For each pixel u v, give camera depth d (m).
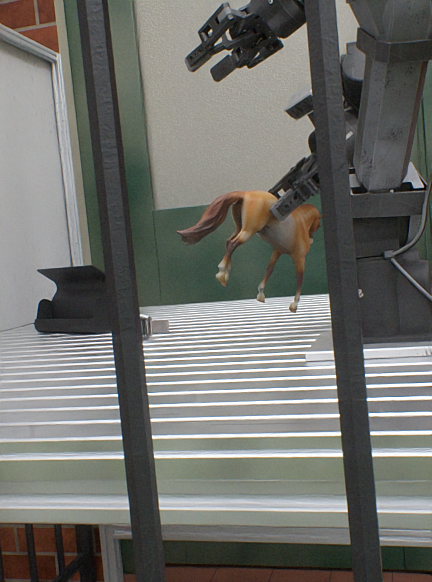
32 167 1.444
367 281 0.686
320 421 0.449
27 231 1.409
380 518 0.423
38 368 0.788
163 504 0.465
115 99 0.345
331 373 0.601
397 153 0.624
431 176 0.633
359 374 0.321
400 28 0.536
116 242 0.343
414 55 0.552
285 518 0.438
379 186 0.650
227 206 0.797
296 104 0.860
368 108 0.596
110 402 0.567
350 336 0.319
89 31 0.337
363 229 0.682
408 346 0.646
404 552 1.645
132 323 0.347
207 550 1.767
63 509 0.479
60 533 1.590
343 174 0.315
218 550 1.759
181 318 1.205
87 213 1.729
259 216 0.802
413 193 0.651
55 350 0.933
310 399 0.512
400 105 0.587
